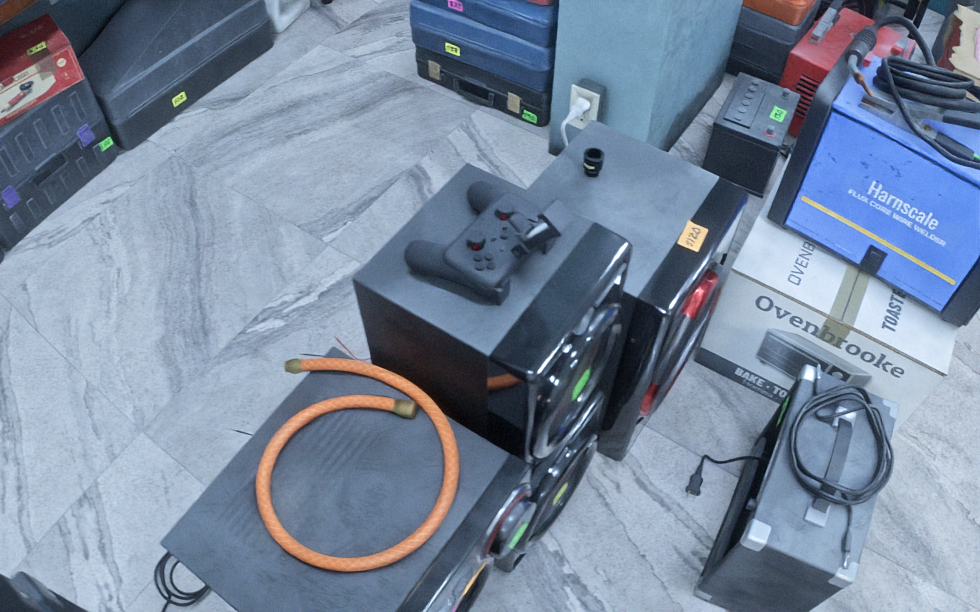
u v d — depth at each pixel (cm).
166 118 196.3
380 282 83.3
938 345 118.2
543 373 79.4
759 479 134.4
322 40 221.0
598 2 148.1
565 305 81.5
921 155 112.6
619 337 99.5
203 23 191.7
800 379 113.5
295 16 226.0
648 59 151.2
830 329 124.0
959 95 98.0
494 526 83.1
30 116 157.5
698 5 153.6
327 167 186.3
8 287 163.0
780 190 126.0
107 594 120.9
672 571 126.6
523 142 192.2
